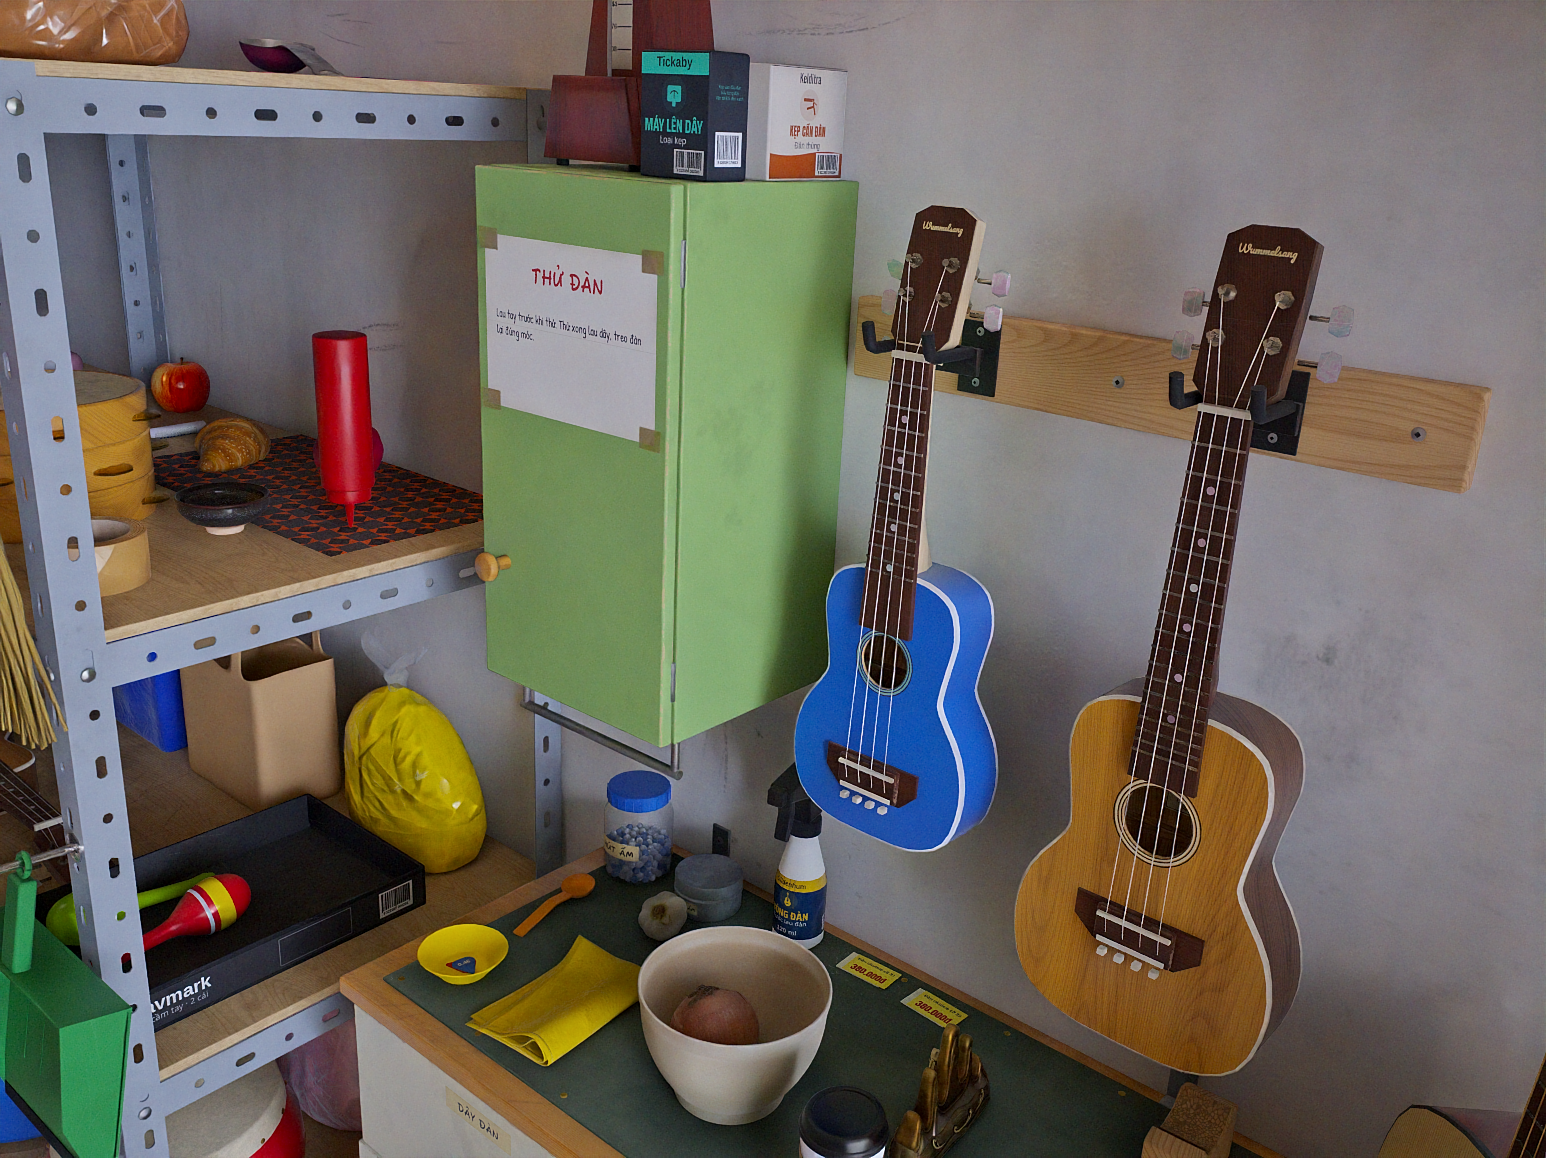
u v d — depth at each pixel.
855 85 1.154
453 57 1.485
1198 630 0.921
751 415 1.138
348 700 1.942
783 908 1.325
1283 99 0.930
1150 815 1.048
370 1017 1.258
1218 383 0.889
